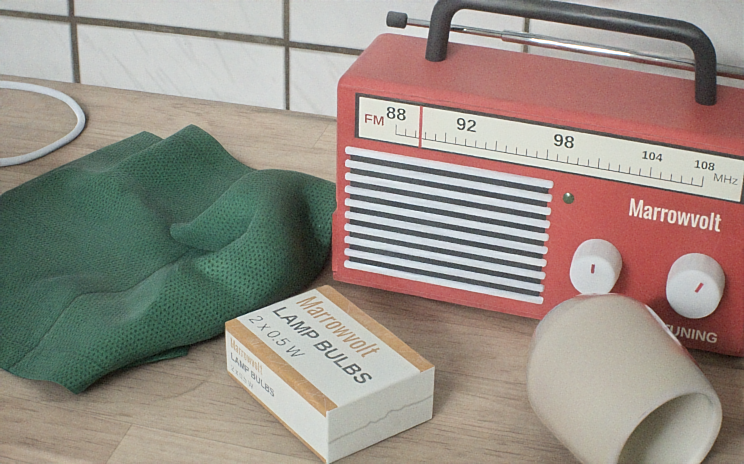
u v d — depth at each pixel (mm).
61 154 894
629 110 681
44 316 719
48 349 692
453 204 716
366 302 752
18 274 762
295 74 946
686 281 673
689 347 712
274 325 676
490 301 736
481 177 704
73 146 904
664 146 664
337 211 741
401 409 649
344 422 629
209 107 957
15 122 934
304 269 753
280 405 655
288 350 658
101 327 689
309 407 632
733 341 700
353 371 645
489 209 710
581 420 599
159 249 787
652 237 689
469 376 695
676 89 705
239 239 731
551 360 616
